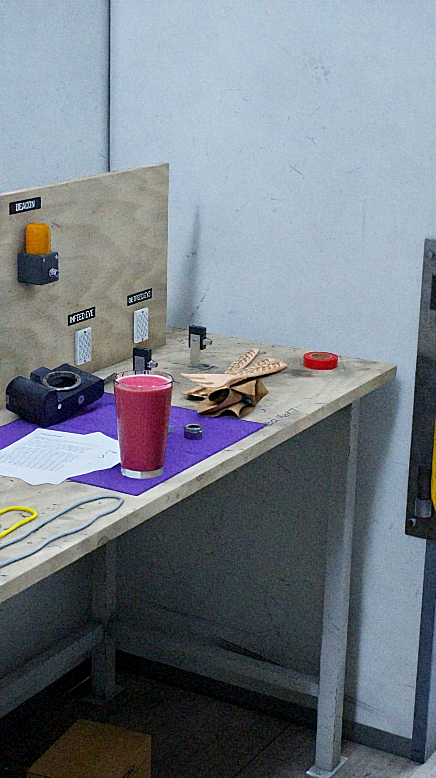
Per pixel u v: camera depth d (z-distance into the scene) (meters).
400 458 2.854
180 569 3.197
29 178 2.813
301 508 2.999
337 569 2.823
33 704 3.135
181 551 3.184
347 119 2.738
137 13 2.914
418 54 2.636
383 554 2.926
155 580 3.241
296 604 3.063
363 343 2.834
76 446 2.237
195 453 2.224
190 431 2.279
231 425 2.362
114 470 2.132
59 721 3.124
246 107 2.840
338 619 2.850
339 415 2.738
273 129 2.822
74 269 2.534
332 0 2.696
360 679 3.026
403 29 2.639
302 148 2.800
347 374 2.676
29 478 2.098
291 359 2.767
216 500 3.103
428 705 2.958
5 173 2.745
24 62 2.740
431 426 2.795
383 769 2.972
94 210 2.557
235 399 2.393
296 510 3.006
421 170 2.687
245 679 3.179
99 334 2.637
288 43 2.762
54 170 2.879
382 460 2.875
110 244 2.619
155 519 3.199
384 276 2.777
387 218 2.745
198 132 2.908
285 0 2.744
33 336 2.461
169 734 3.084
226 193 2.909
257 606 3.116
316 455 2.950
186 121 2.916
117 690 3.252
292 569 3.047
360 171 2.750
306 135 2.789
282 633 3.099
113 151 3.022
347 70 2.714
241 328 2.968
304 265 2.859
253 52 2.804
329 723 2.921
